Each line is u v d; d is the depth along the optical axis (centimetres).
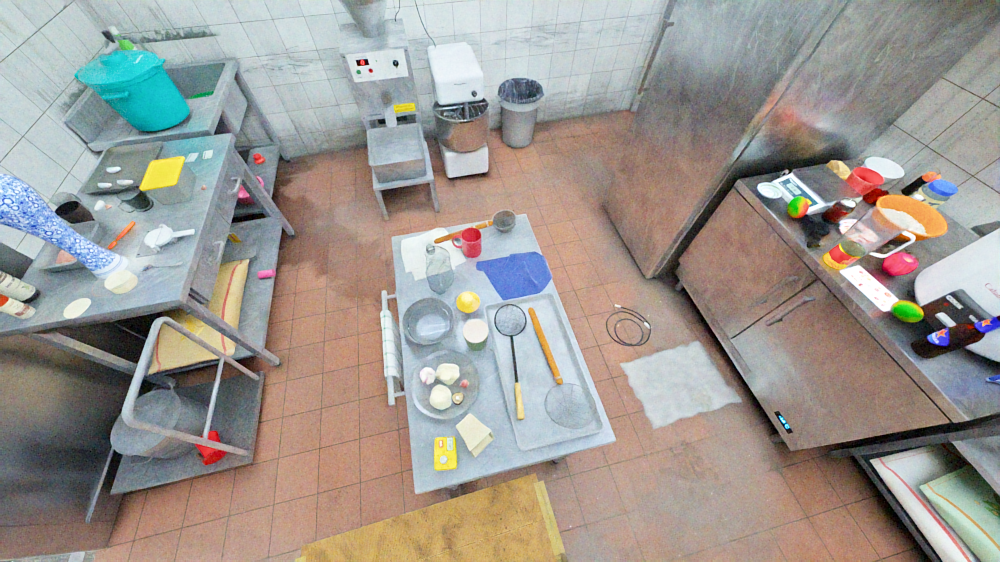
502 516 155.9
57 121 169.3
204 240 149.1
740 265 161.0
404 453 171.0
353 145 306.9
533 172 289.0
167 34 218.0
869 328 115.4
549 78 297.1
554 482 163.5
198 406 161.5
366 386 189.7
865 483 162.3
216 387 143.4
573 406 104.8
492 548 149.6
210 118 192.1
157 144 179.5
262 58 239.5
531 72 289.4
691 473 165.2
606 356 198.3
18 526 123.8
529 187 278.7
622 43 286.7
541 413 104.8
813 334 134.0
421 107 292.7
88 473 149.9
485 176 286.7
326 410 182.8
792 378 146.2
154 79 171.5
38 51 166.8
